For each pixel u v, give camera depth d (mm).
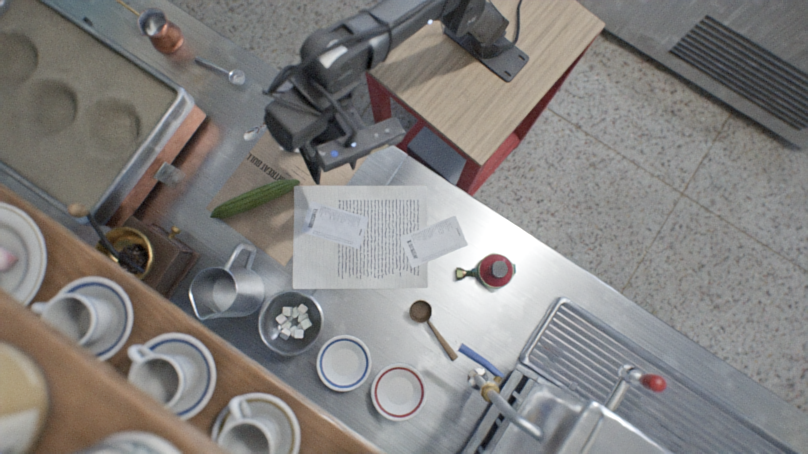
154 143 1010
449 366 1085
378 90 1226
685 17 1766
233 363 636
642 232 2028
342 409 1073
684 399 1069
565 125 2085
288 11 2149
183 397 601
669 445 1057
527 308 1100
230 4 2154
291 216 1122
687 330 1979
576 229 2030
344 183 1131
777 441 1037
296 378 1082
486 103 1150
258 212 1123
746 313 1988
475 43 1130
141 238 997
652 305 1992
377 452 625
